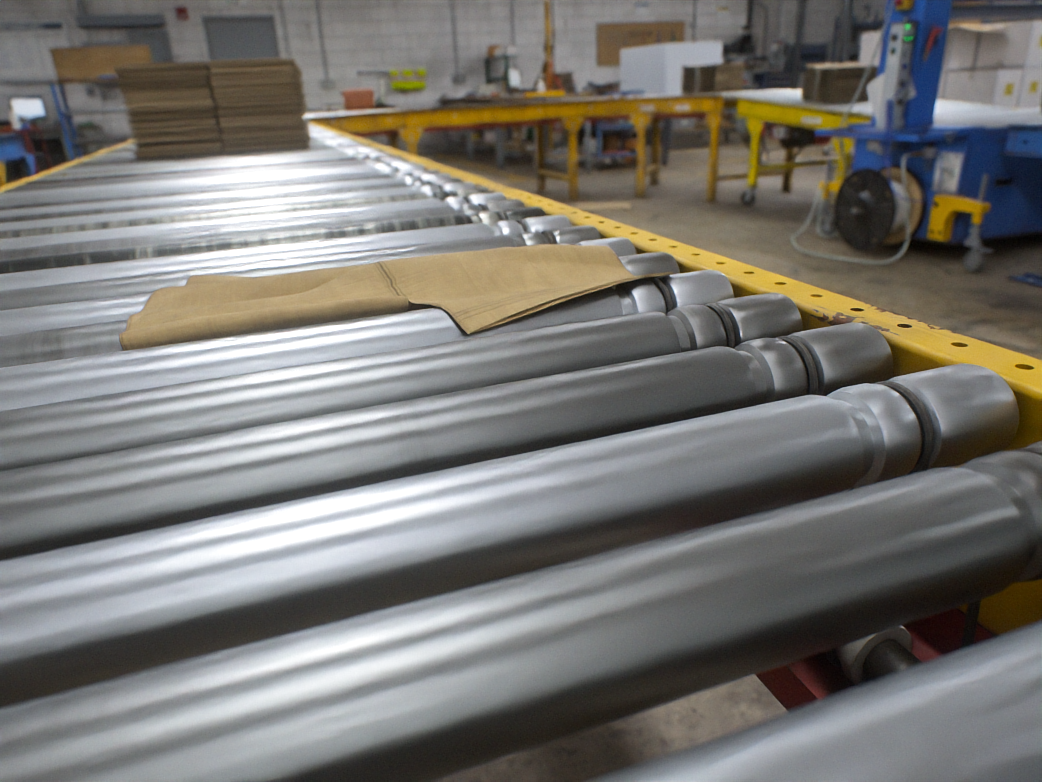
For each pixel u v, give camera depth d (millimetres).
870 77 5269
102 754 171
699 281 540
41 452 349
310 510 261
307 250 729
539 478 279
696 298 534
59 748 171
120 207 1068
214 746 175
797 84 12441
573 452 292
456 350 417
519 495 274
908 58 3759
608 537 284
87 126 10351
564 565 228
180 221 954
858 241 4221
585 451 292
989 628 389
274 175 1396
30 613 226
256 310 471
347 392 391
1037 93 7024
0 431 347
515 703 195
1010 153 3697
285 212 939
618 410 360
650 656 207
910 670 187
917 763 156
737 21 13299
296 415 383
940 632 425
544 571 224
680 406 370
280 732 179
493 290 545
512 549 270
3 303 590
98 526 293
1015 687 172
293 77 2092
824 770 154
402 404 345
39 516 287
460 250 702
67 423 355
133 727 175
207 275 635
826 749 159
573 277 568
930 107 3876
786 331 473
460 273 557
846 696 178
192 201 1096
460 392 355
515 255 578
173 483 302
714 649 214
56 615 227
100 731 174
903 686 176
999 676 175
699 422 312
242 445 316
